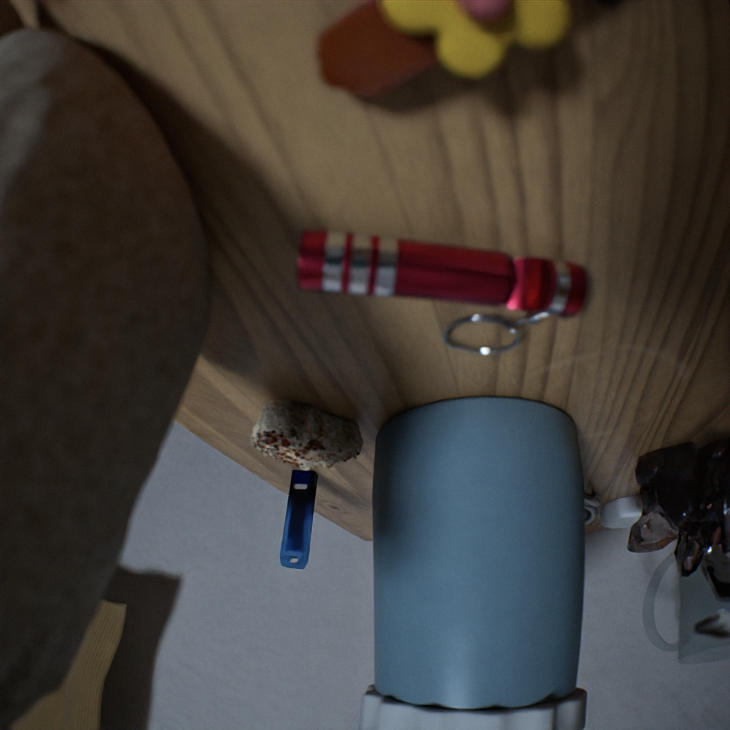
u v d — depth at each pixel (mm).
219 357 173
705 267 102
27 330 52
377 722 133
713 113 65
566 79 70
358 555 507
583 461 234
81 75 62
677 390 159
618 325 130
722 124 66
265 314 146
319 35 63
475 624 132
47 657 55
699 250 97
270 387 190
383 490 186
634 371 151
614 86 68
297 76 77
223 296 140
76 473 60
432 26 54
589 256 108
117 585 599
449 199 100
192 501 639
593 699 318
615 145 79
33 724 381
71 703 387
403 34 59
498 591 136
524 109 77
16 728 386
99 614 455
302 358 167
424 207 103
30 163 52
